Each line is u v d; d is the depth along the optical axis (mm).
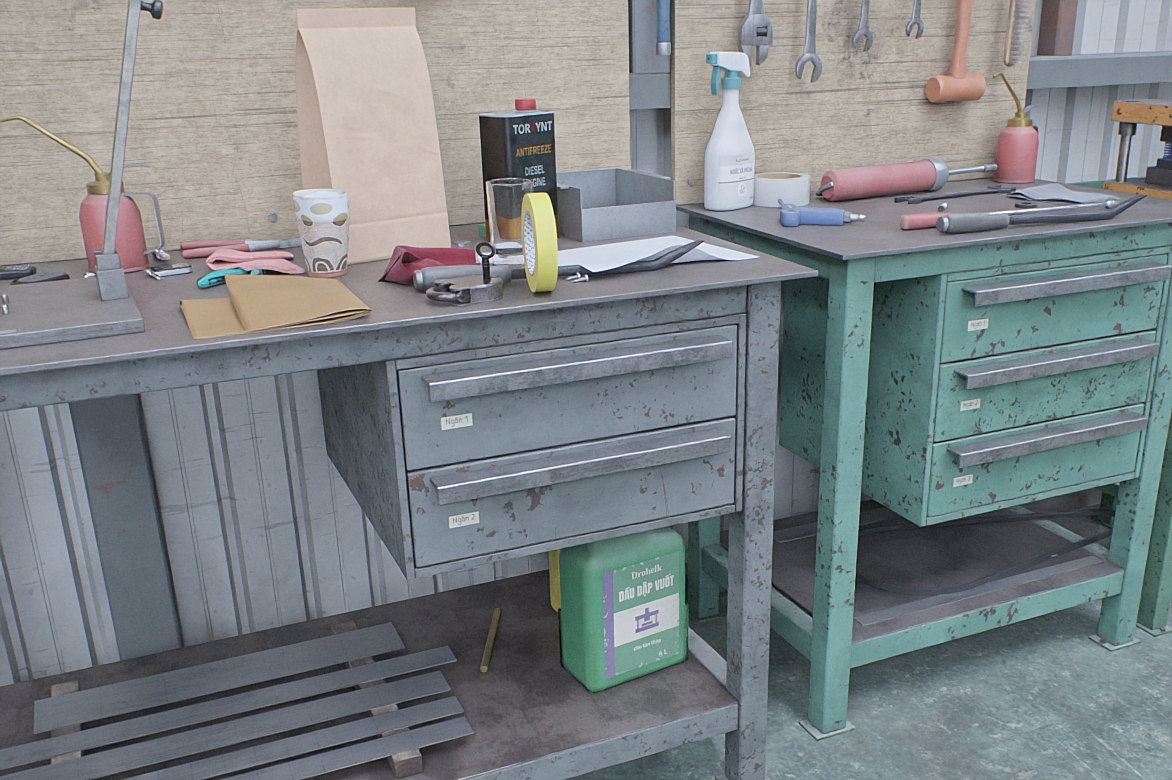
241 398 2017
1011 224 1834
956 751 1974
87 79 1653
